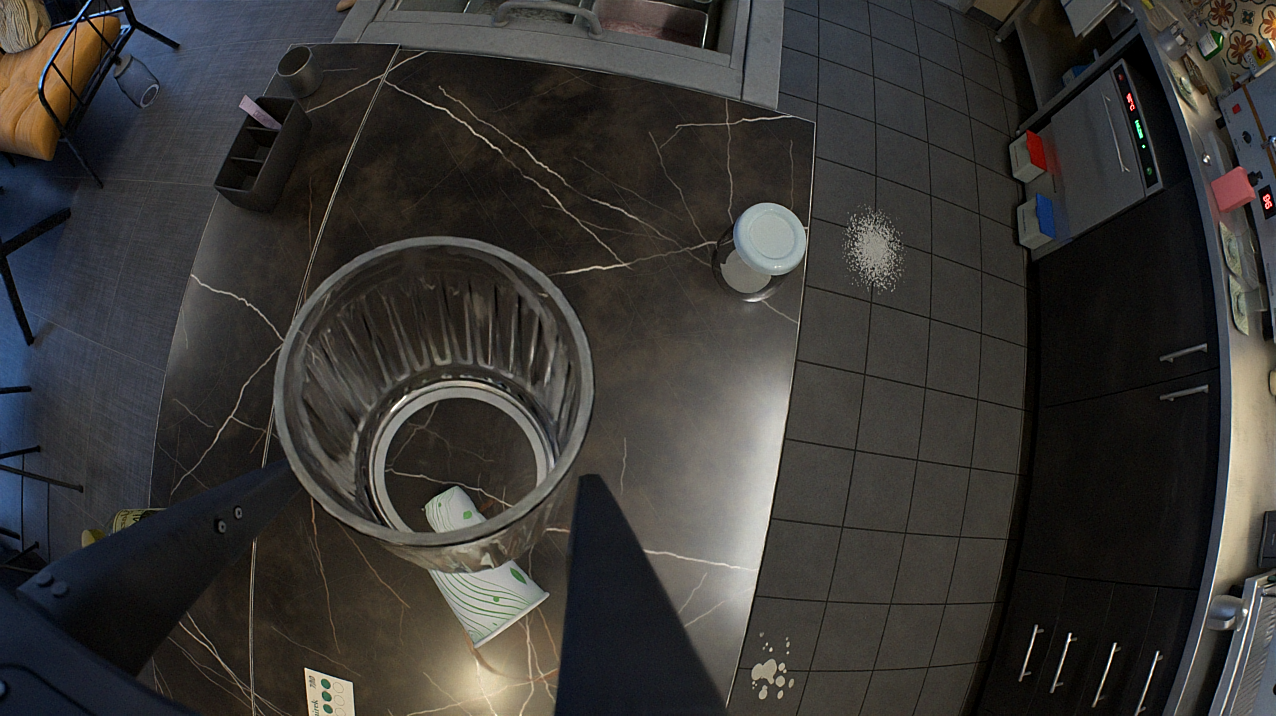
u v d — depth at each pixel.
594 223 0.552
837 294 1.556
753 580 0.505
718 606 0.497
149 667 1.115
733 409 0.532
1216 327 0.741
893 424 1.503
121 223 1.382
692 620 0.493
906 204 1.636
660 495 0.512
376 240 0.530
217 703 0.413
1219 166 0.789
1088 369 1.243
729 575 0.504
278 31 1.567
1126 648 0.789
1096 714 0.778
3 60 0.933
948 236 1.633
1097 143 1.235
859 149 1.655
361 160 0.543
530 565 0.490
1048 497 1.309
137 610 0.063
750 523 0.514
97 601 0.052
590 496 0.128
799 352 1.513
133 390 1.297
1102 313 1.206
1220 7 0.812
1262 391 0.683
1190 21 0.984
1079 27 1.192
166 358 1.332
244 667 0.431
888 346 1.542
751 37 0.639
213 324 0.496
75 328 1.292
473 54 0.578
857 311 1.551
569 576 0.101
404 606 0.470
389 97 0.560
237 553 0.102
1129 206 1.106
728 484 0.519
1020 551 1.440
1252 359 0.690
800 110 1.659
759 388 0.538
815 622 1.385
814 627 1.382
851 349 1.529
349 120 0.551
